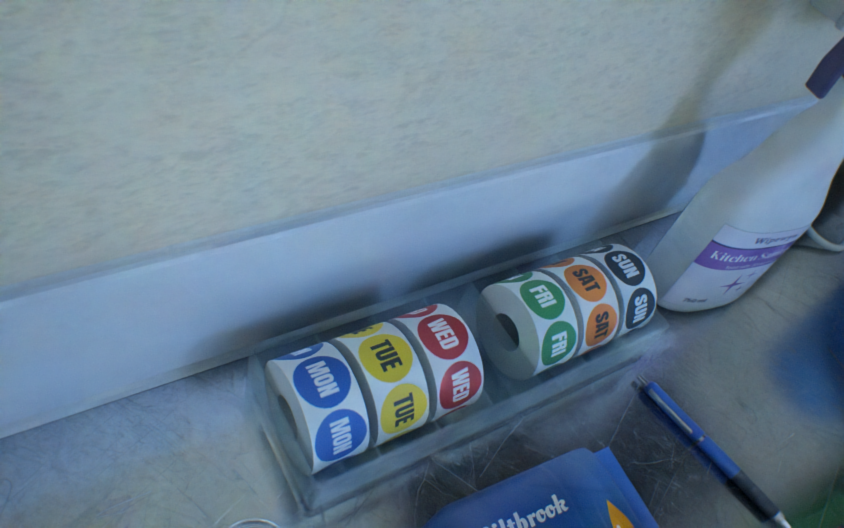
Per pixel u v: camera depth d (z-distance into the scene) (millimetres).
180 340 376
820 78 388
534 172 437
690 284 506
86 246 297
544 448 430
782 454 474
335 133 325
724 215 460
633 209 572
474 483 403
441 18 302
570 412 452
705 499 435
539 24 340
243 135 295
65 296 302
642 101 454
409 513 382
